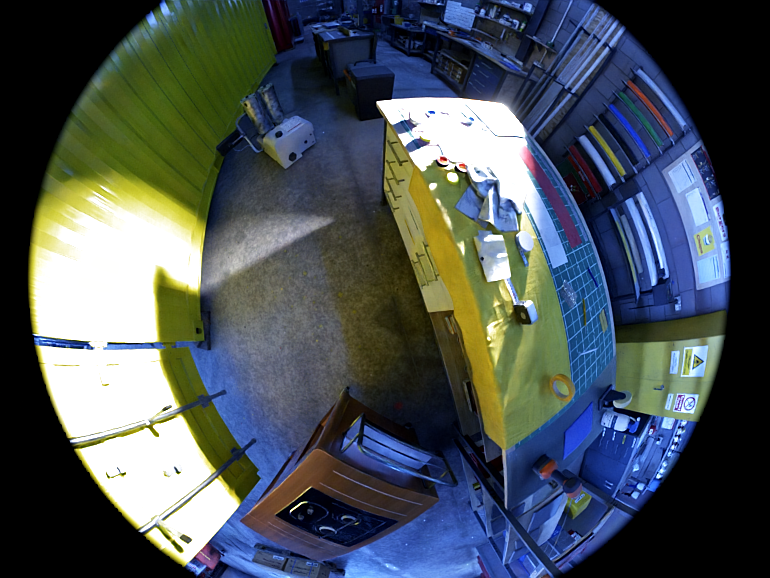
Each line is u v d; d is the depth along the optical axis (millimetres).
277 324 1362
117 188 390
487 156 625
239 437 1126
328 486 457
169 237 956
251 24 949
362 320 1379
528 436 412
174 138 800
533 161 639
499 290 518
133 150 423
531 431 415
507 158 630
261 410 1208
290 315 1378
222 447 769
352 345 1342
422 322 1378
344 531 374
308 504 415
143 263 694
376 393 1271
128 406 290
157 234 826
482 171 579
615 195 955
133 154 440
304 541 326
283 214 1548
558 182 623
